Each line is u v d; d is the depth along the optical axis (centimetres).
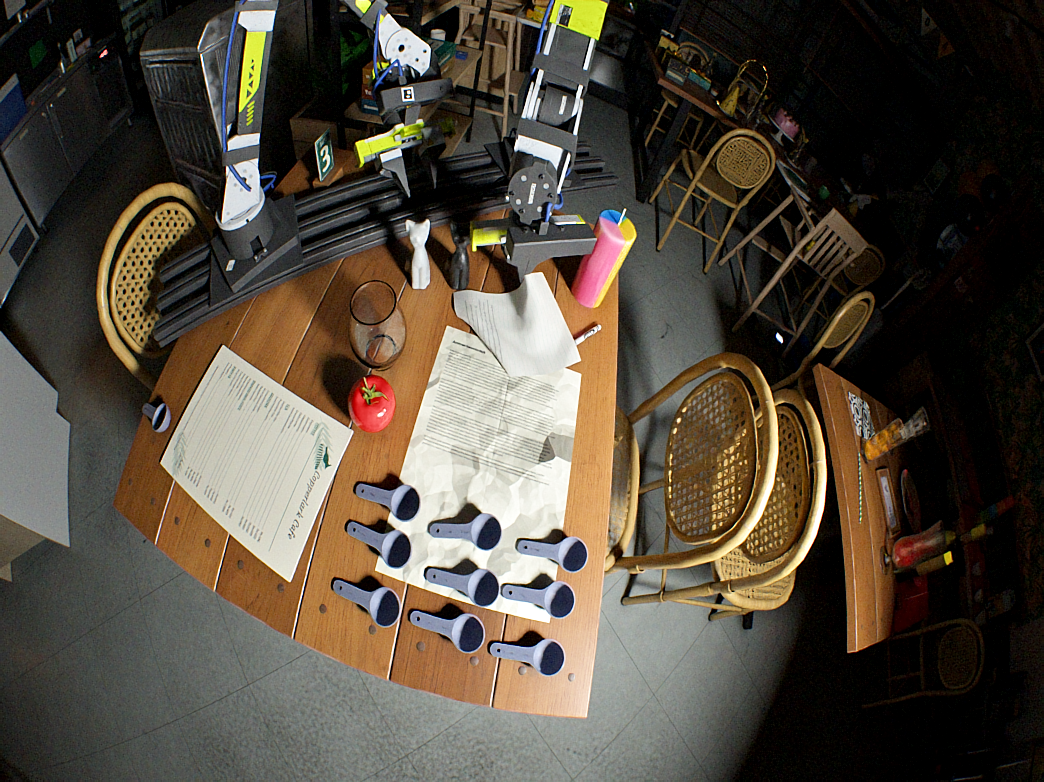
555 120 39.7
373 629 36.8
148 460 34.1
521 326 59.9
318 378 48.3
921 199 150.4
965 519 90.7
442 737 84.5
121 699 44.7
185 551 31.9
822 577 138.8
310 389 47.3
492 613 41.5
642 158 231.3
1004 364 111.9
